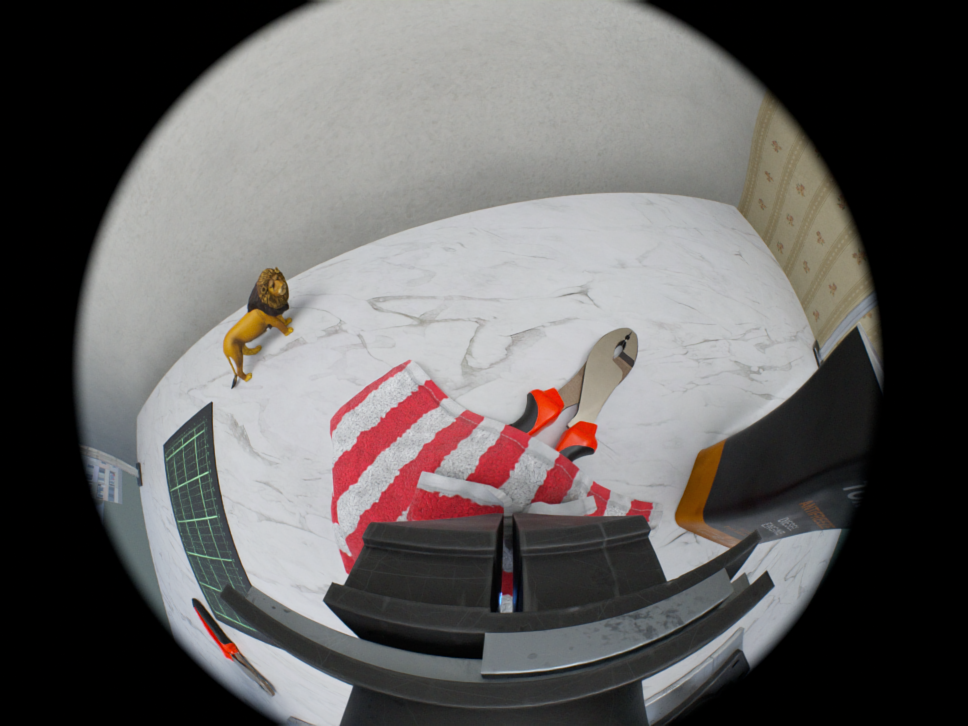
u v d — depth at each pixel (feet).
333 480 0.542
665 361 0.700
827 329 0.710
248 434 0.691
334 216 1.018
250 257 0.957
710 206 1.076
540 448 0.540
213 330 0.906
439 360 0.746
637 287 0.809
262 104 0.313
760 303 0.769
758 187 1.122
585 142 0.999
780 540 0.317
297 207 0.891
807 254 0.752
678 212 1.005
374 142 0.791
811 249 0.631
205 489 0.594
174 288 0.727
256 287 0.639
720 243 0.921
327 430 0.686
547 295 0.810
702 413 0.627
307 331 0.826
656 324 0.750
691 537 0.491
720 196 1.365
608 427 0.643
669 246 0.893
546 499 0.509
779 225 1.105
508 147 0.982
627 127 0.896
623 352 0.665
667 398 0.656
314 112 0.536
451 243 0.929
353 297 0.864
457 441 0.593
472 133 0.884
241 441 0.682
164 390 0.815
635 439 0.623
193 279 0.805
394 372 0.686
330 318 0.837
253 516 0.580
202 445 0.666
